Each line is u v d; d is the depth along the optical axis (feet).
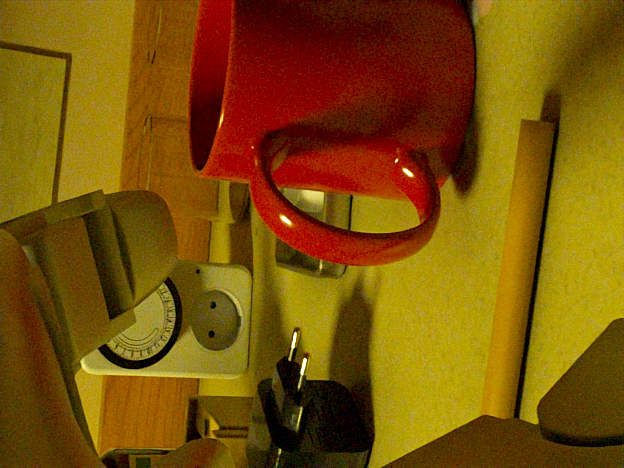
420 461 0.243
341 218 1.302
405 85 0.926
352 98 0.909
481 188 0.924
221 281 1.858
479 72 0.951
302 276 1.532
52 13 2.342
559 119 0.792
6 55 2.285
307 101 0.895
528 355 0.808
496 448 0.236
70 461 0.185
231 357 1.844
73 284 0.424
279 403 1.137
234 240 2.110
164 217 0.596
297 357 1.519
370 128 0.928
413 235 0.877
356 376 1.234
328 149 0.931
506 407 0.801
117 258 0.531
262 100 0.880
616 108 0.712
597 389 0.252
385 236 0.860
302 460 1.110
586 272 0.733
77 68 2.362
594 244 0.725
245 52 0.864
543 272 0.796
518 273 0.791
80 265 0.442
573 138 0.768
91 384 2.357
